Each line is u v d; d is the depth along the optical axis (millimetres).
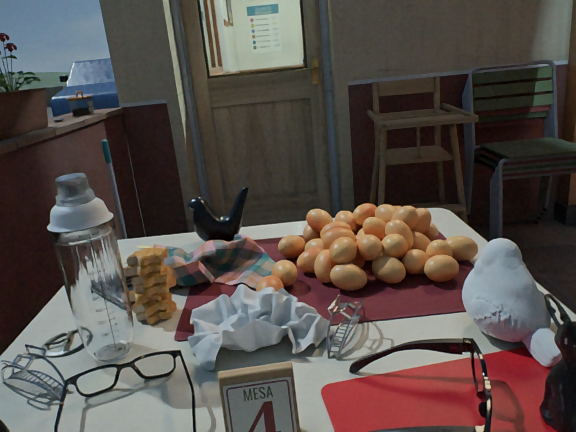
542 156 2364
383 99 2826
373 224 871
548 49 2748
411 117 2394
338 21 2694
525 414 493
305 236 970
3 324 1565
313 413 526
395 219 867
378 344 636
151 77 2781
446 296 734
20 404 588
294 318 668
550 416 473
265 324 624
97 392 592
